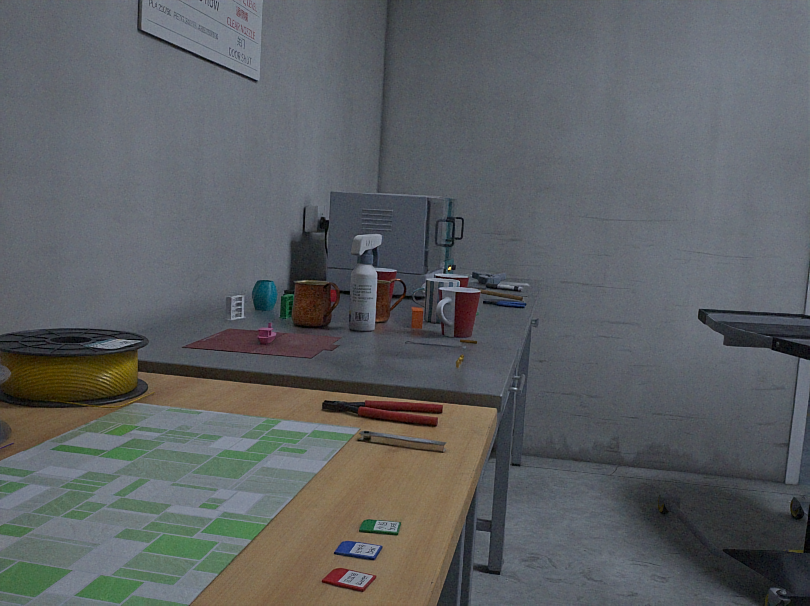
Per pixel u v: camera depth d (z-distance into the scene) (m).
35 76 1.223
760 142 3.217
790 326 2.694
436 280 1.950
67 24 1.290
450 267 3.122
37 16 1.215
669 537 2.690
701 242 3.300
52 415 0.944
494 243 3.459
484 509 2.860
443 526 0.683
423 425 0.999
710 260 3.300
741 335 2.335
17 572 0.550
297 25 2.358
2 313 1.193
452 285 1.882
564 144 3.362
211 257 1.905
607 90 3.308
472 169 3.445
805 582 2.136
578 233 3.389
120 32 1.445
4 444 0.827
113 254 1.484
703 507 2.993
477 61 3.394
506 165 3.416
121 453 0.818
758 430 3.333
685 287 3.330
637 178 3.321
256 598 0.540
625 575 2.383
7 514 0.647
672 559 2.513
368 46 3.178
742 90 3.209
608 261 3.378
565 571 2.391
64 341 1.088
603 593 2.260
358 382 1.229
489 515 2.806
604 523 2.787
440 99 3.440
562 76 3.336
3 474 0.736
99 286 1.446
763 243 3.254
